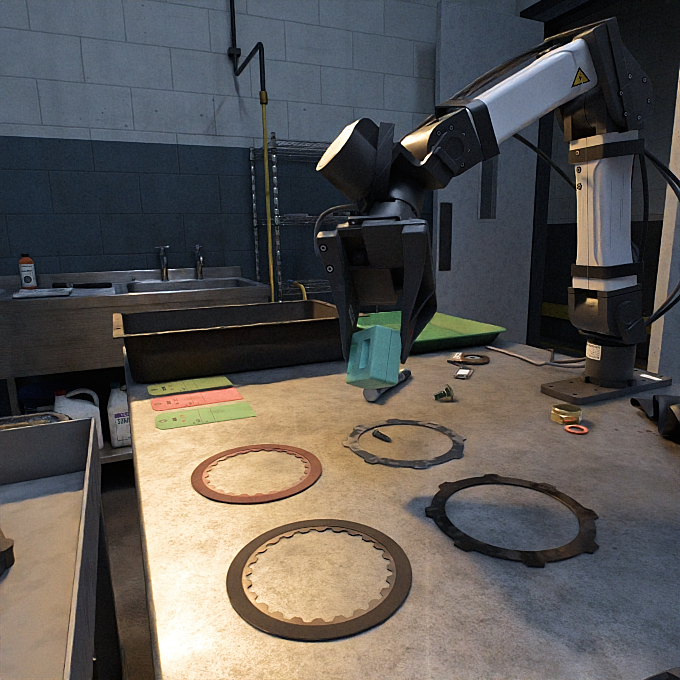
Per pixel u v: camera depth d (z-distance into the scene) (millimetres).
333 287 488
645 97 604
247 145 2790
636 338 681
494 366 867
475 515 411
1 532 501
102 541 655
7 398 2547
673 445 537
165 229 2700
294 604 315
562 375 806
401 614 305
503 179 3165
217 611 310
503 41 2983
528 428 591
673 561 349
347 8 2871
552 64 572
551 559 351
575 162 660
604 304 664
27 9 2293
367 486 462
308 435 582
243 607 311
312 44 2830
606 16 4496
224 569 349
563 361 823
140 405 696
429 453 528
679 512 409
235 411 664
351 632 290
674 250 1761
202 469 497
